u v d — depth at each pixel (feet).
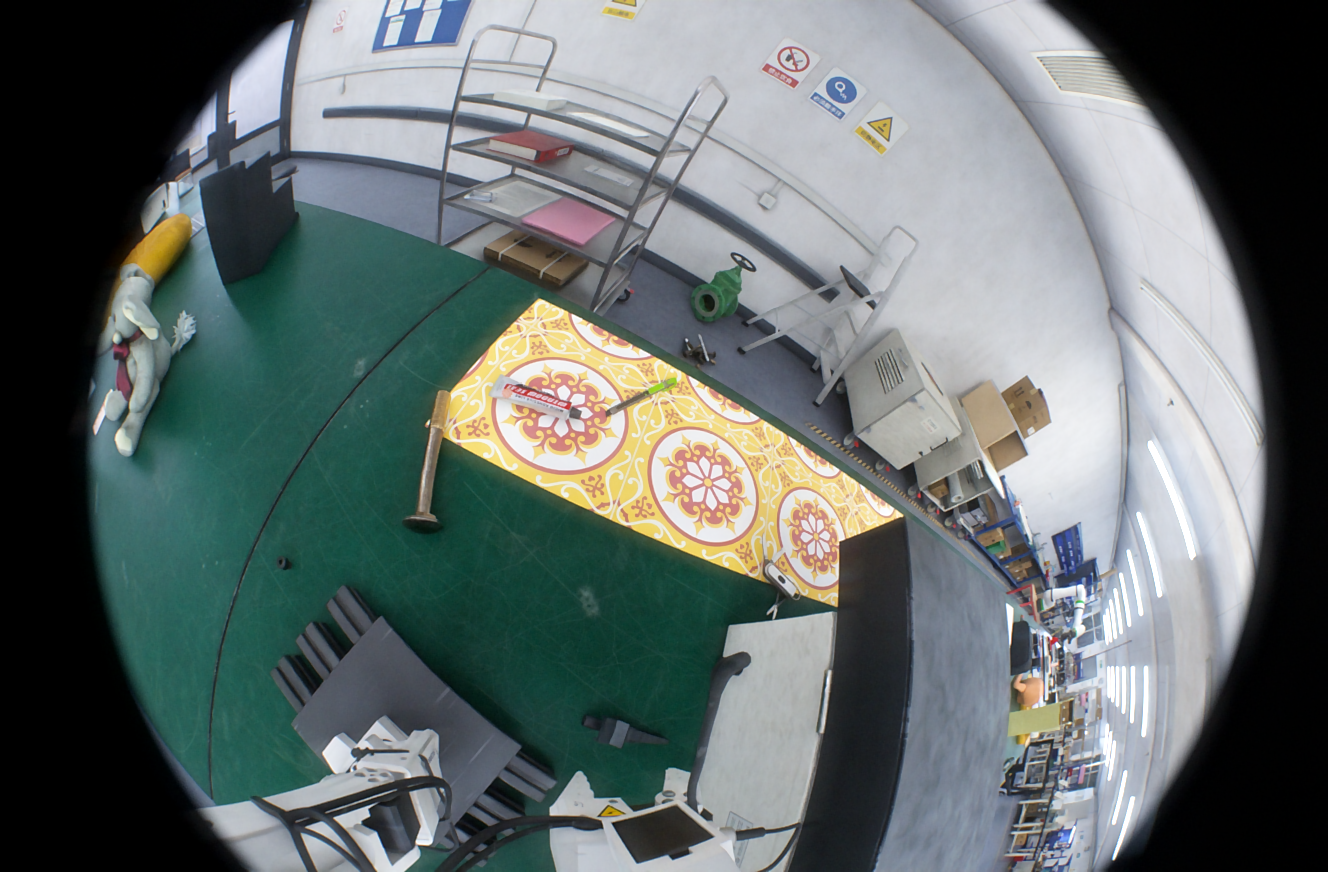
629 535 1.201
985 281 4.827
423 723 0.531
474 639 0.800
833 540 1.710
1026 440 7.526
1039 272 3.844
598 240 4.012
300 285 0.823
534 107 2.254
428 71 2.600
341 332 0.911
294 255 0.818
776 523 1.561
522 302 1.452
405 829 0.176
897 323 6.653
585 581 1.051
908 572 0.630
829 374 7.225
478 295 1.345
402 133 3.968
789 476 1.760
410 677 0.576
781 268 6.548
